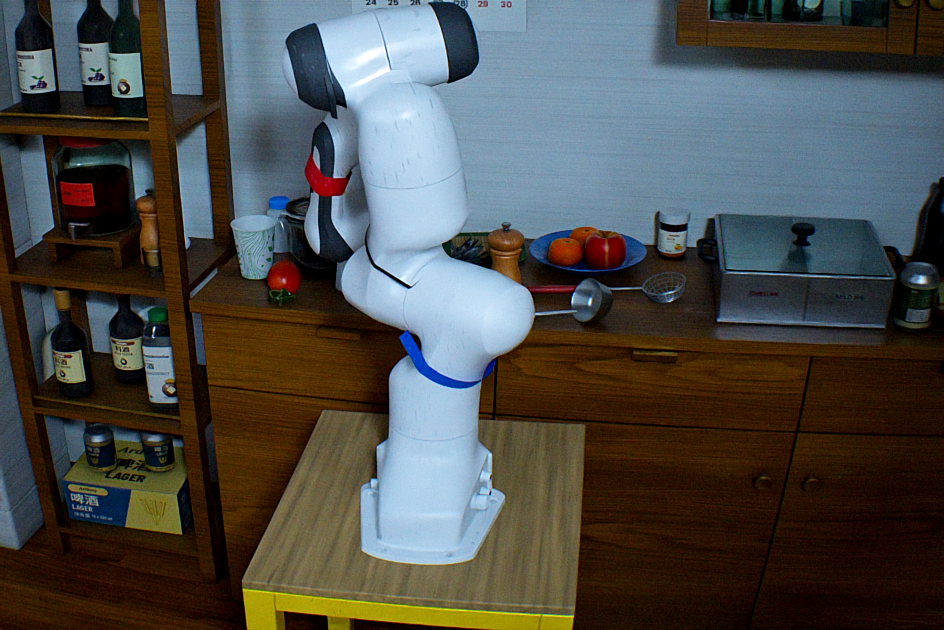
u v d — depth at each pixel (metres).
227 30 2.186
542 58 2.028
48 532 2.369
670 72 1.968
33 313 2.453
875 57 1.847
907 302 1.598
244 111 2.230
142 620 2.152
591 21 1.981
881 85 1.859
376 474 1.483
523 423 1.598
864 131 1.893
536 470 1.468
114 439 2.602
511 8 2.010
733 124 1.962
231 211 2.272
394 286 1.294
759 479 1.691
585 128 2.046
